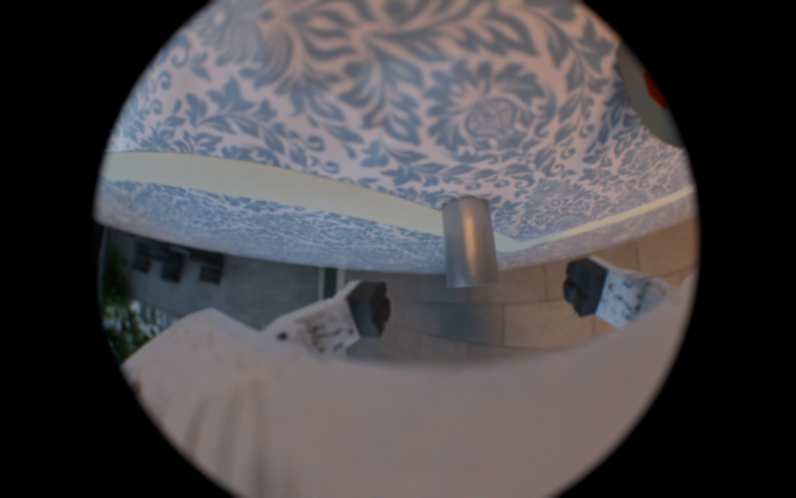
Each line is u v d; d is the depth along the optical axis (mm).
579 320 390
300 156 61
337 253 243
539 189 79
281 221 125
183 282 2452
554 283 514
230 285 3296
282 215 115
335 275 3615
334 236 166
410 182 83
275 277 4041
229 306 3146
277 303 3905
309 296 4420
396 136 55
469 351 778
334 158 65
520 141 50
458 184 83
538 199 89
